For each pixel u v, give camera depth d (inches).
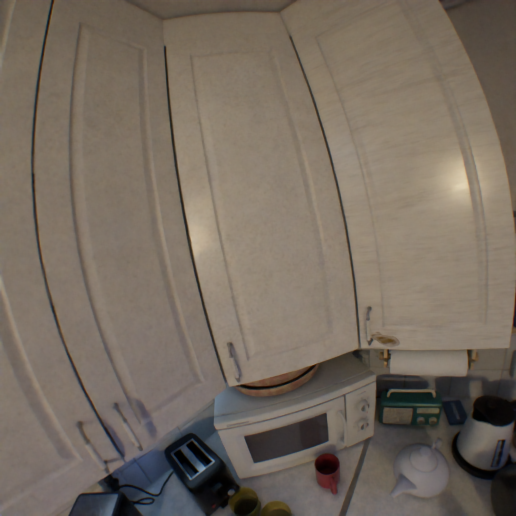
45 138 9.17
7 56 6.46
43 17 7.52
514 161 15.85
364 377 22.13
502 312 11.81
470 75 10.13
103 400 10.36
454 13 14.58
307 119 19.20
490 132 10.49
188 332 16.83
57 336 9.17
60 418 7.99
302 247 19.56
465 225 13.31
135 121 14.52
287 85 18.78
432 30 10.60
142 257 14.58
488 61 14.40
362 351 32.83
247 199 18.72
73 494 6.80
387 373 30.76
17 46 6.76
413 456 15.02
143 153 15.17
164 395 13.92
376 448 20.84
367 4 12.82
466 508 9.49
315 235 19.75
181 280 17.07
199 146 17.92
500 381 18.87
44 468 6.30
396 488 12.49
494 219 11.66
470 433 13.75
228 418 20.19
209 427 30.03
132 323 13.23
